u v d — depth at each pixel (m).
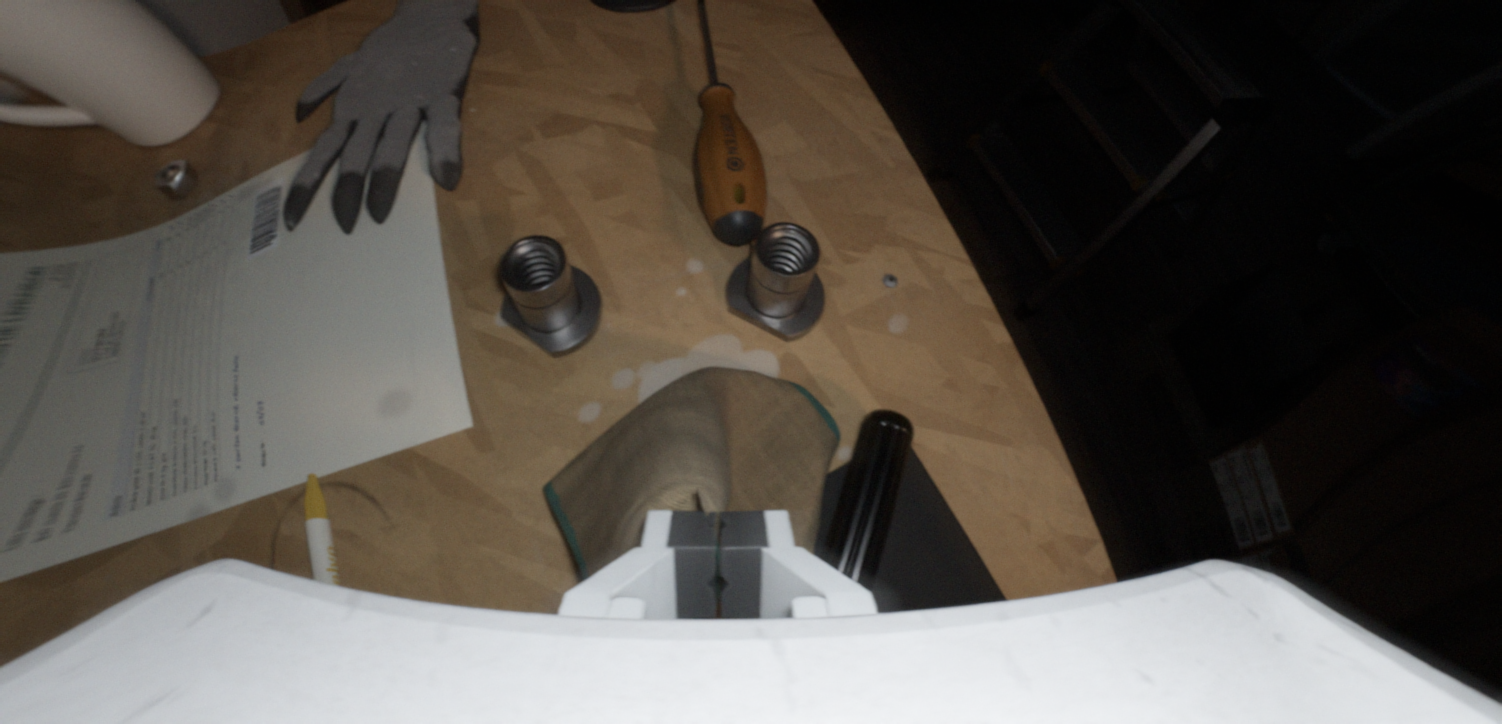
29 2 0.224
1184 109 1.132
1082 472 1.150
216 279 0.250
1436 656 0.774
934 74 1.641
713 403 0.203
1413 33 2.841
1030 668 0.067
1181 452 1.192
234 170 0.283
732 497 0.232
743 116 0.328
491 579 0.212
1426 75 2.555
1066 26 1.906
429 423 0.235
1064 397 1.222
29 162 0.271
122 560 0.184
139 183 0.273
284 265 0.259
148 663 0.052
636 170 0.304
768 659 0.071
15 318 0.226
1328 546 0.784
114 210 0.262
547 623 0.076
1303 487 0.893
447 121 0.281
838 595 0.096
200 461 0.208
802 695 0.065
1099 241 1.104
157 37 0.257
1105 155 1.592
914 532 0.233
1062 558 0.237
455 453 0.232
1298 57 2.435
